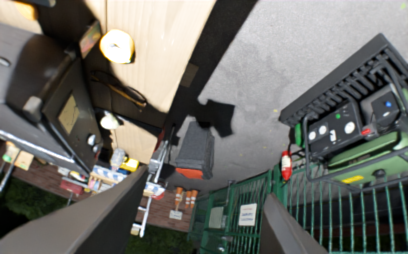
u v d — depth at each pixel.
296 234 0.070
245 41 1.048
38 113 0.223
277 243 0.079
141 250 4.973
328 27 0.849
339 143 0.972
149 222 5.003
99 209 0.058
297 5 0.796
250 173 3.025
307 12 0.813
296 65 1.121
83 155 0.460
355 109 0.932
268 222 0.093
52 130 0.280
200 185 4.294
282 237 0.076
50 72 0.238
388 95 0.752
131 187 0.078
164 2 0.211
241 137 2.045
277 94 1.385
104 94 0.409
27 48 0.234
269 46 1.045
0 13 0.219
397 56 0.753
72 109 0.317
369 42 0.828
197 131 1.835
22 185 4.295
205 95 1.541
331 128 1.060
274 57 1.106
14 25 0.244
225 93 1.481
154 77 0.339
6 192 3.972
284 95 1.379
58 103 0.264
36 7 0.213
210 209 4.305
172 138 2.348
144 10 0.223
